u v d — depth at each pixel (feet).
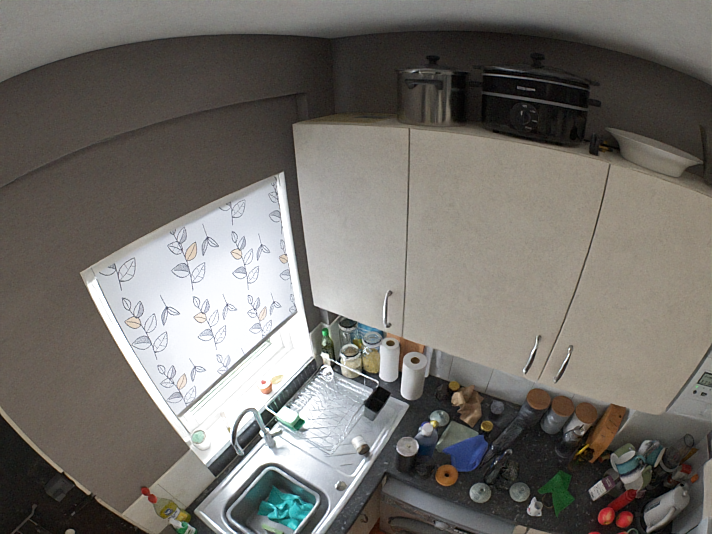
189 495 3.379
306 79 3.409
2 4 0.276
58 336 1.855
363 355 5.905
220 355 3.712
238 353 3.993
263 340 4.357
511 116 2.269
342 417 4.822
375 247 3.437
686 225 1.707
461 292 3.150
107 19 0.994
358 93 3.748
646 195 1.830
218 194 3.065
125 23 1.179
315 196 3.521
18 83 1.020
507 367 3.276
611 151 2.298
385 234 3.292
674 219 1.756
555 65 2.492
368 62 3.471
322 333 5.274
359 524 4.036
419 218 3.006
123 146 2.057
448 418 4.595
